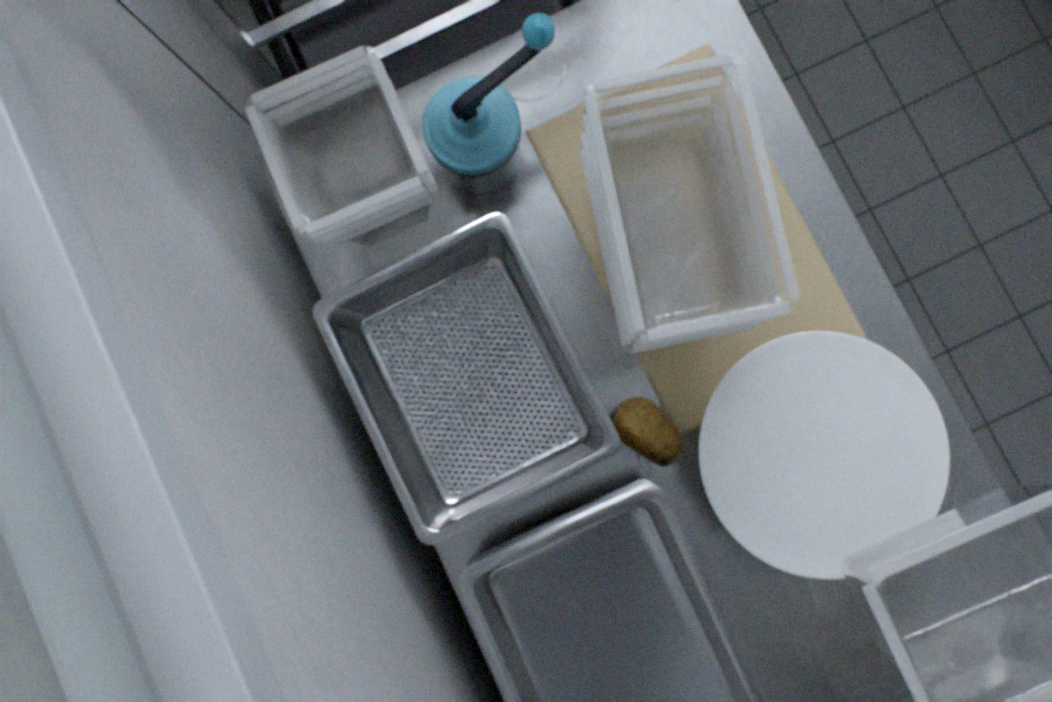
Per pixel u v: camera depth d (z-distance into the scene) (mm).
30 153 516
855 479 887
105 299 522
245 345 759
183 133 885
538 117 1040
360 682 650
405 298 976
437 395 970
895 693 951
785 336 904
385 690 695
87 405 489
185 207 777
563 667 901
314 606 632
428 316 980
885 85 1881
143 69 852
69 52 674
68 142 591
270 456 689
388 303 969
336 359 881
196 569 477
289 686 532
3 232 502
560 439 957
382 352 978
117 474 484
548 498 993
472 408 966
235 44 931
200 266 741
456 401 968
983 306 1821
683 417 994
